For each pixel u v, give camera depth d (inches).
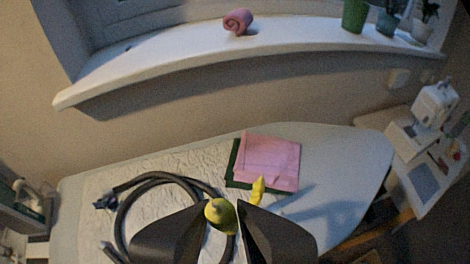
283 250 2.44
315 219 14.38
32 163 19.07
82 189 18.59
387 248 35.71
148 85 16.59
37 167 19.88
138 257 2.55
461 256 21.74
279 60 17.54
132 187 18.19
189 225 3.40
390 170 21.51
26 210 13.82
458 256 22.55
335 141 18.95
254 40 14.76
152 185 17.58
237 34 15.18
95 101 16.11
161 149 23.78
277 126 21.09
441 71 23.82
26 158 18.11
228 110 21.46
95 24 16.89
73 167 21.95
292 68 18.60
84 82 13.93
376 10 20.44
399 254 33.36
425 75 22.46
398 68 21.02
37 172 20.55
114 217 16.36
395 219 21.27
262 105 22.04
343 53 17.85
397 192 21.21
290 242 2.52
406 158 20.24
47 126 16.13
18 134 15.25
